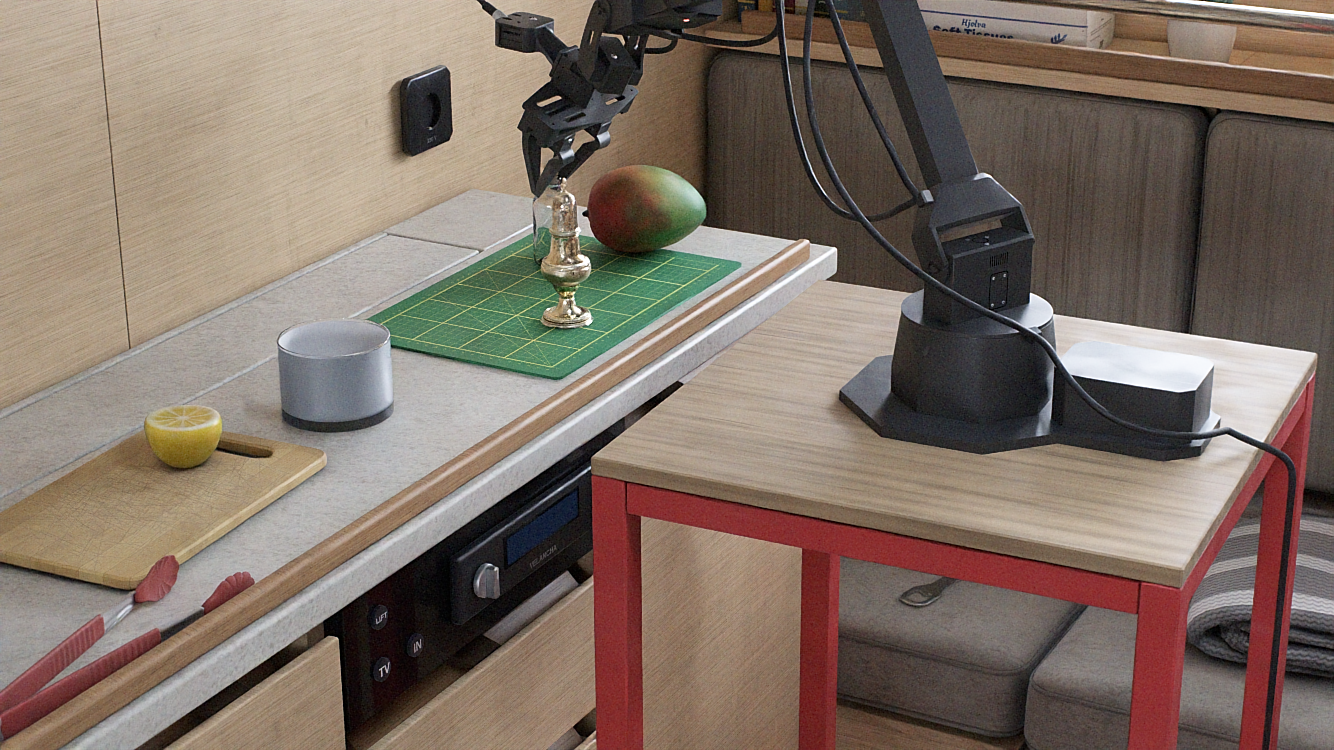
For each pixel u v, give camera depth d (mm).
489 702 1967
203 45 2175
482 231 2470
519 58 2666
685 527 2240
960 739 2571
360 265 2369
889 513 1739
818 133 1821
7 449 1934
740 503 1797
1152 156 2787
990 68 2872
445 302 2255
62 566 1702
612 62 2212
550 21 2282
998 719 2538
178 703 1568
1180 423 1825
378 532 1760
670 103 3006
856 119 2961
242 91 2237
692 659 2306
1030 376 1875
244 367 2105
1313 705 2417
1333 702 2423
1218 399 1942
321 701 1744
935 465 1819
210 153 2211
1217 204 2770
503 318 2212
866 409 1903
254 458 1880
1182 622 1677
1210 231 2786
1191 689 2450
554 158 2275
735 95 3036
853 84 2953
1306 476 2825
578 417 1992
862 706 2635
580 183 2838
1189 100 2763
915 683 2570
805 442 1863
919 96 1890
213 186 2224
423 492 1806
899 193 2963
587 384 2009
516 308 2238
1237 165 2741
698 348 2169
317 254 2389
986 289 1886
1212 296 2809
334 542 1715
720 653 2363
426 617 1855
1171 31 2833
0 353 2010
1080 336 2083
